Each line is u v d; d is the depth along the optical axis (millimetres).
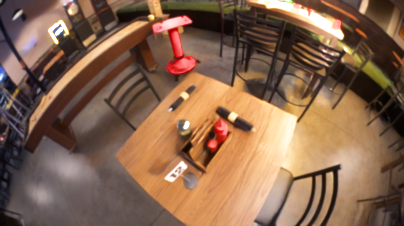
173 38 1710
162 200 540
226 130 558
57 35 2784
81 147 1563
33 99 2860
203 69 2147
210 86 888
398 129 843
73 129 1769
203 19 2759
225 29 2650
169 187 573
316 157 1201
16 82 1888
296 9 1095
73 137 1586
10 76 1529
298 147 1306
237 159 617
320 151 1227
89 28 3678
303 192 1035
